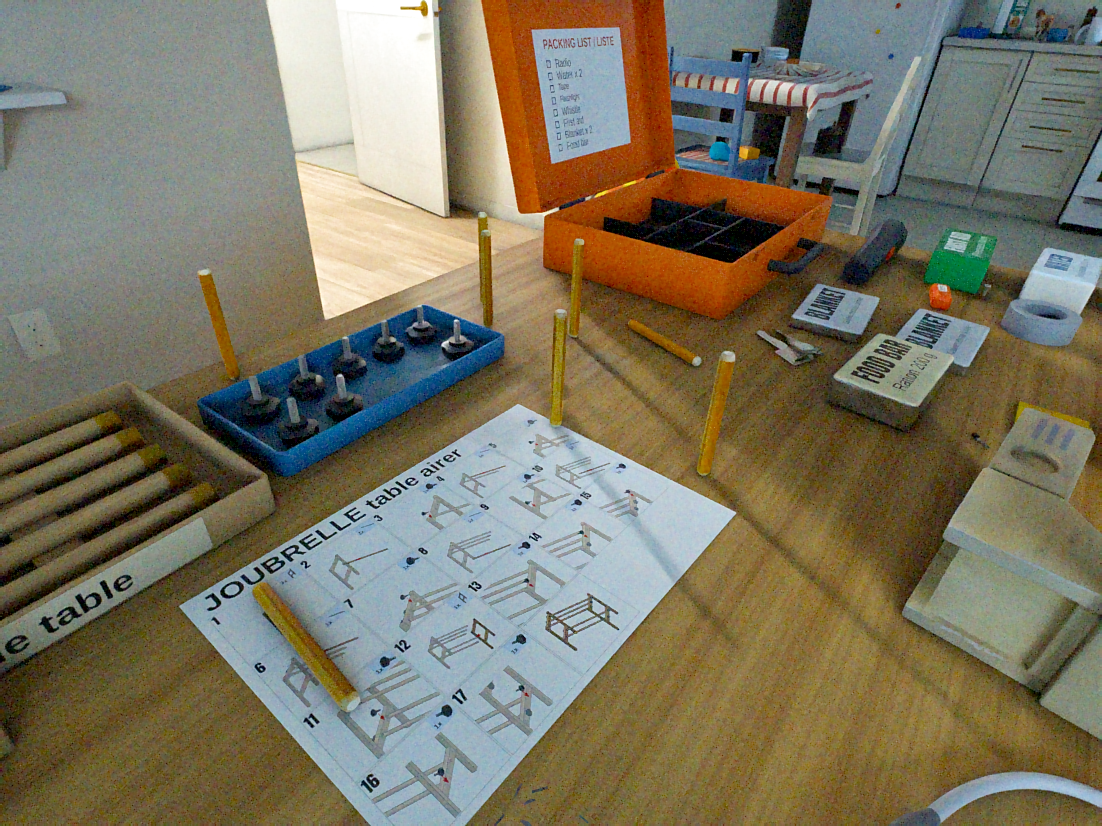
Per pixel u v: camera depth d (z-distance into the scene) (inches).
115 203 57.75
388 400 19.36
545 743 11.52
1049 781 11.03
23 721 11.51
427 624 13.54
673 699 12.33
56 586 13.19
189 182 62.19
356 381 21.50
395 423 19.73
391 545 15.41
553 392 19.06
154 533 14.55
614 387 22.01
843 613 14.22
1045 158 142.71
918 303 29.22
